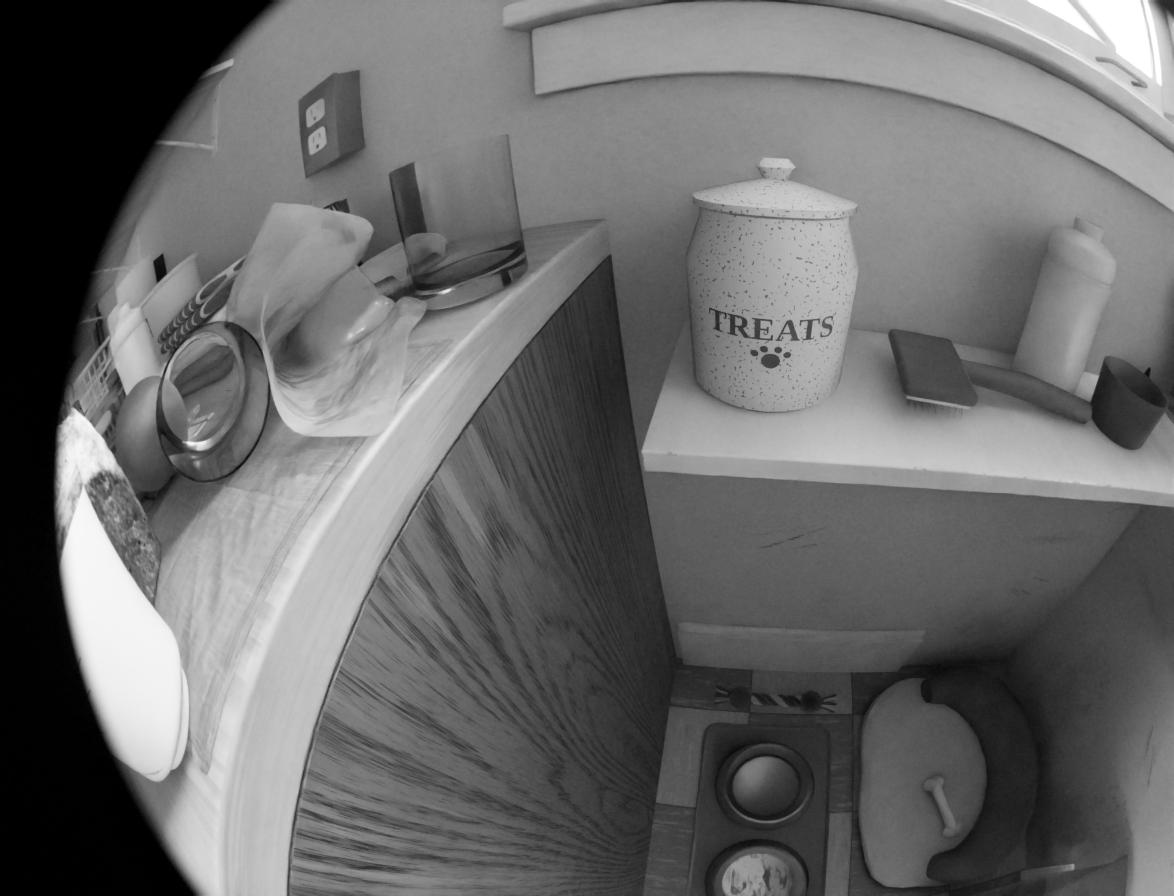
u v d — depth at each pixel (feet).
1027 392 1.019
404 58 0.664
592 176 1.089
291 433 0.484
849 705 3.010
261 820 0.165
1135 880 0.758
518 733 0.836
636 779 1.987
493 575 0.777
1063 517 1.892
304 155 0.735
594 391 1.284
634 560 1.902
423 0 0.487
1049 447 0.987
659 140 1.005
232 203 0.827
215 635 0.240
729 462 0.974
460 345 0.622
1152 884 0.605
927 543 2.119
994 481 0.930
